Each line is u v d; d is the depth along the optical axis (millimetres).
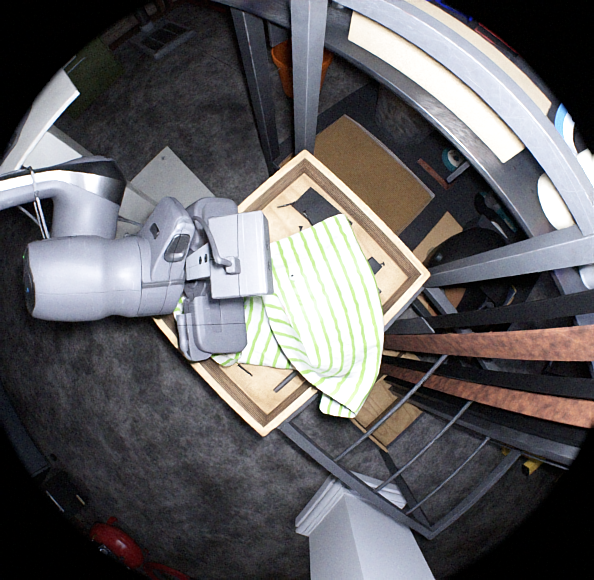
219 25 1208
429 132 816
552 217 220
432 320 445
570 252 152
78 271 204
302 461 1101
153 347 1127
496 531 1050
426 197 918
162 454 1105
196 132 1166
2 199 156
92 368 1124
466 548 1050
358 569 518
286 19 245
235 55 1189
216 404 1115
